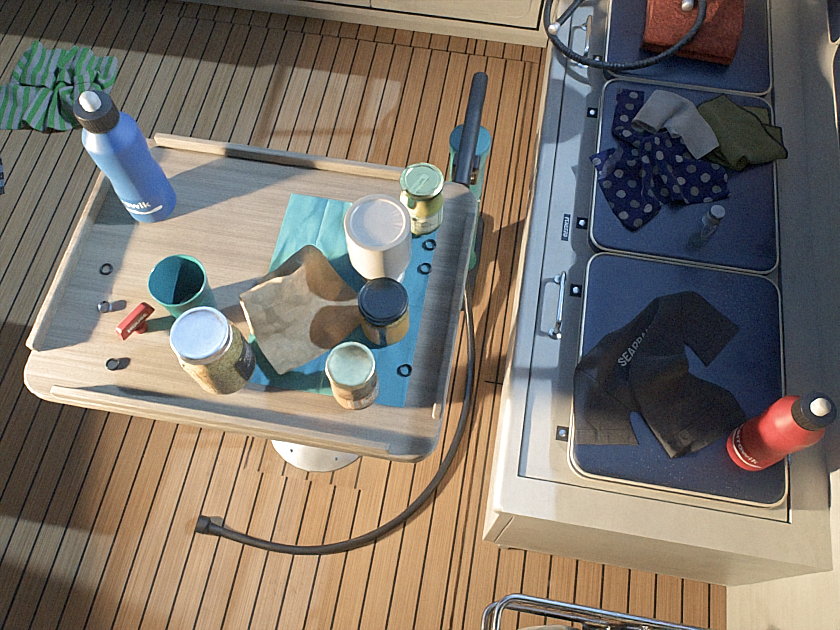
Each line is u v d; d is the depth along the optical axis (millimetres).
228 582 1520
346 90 2080
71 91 2038
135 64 2123
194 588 1515
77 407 1681
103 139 915
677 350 1212
